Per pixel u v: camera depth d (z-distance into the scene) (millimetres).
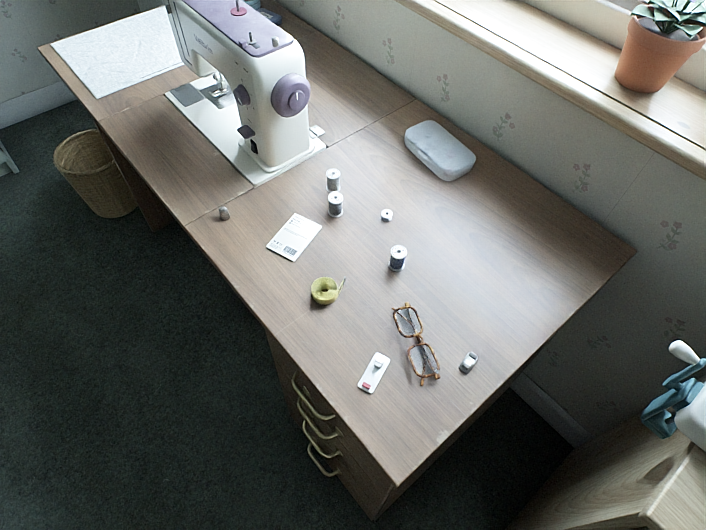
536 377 1333
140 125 990
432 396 670
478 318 745
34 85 2056
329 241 826
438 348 713
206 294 1607
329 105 1046
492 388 679
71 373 1434
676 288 836
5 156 1824
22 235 1732
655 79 723
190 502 1240
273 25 788
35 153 1982
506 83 885
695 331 853
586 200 885
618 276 921
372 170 931
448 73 983
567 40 836
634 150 762
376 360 686
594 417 1222
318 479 1281
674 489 552
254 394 1412
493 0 913
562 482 1108
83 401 1386
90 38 1172
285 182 906
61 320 1537
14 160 1955
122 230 1758
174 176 907
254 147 904
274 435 1345
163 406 1384
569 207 887
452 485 1281
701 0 697
